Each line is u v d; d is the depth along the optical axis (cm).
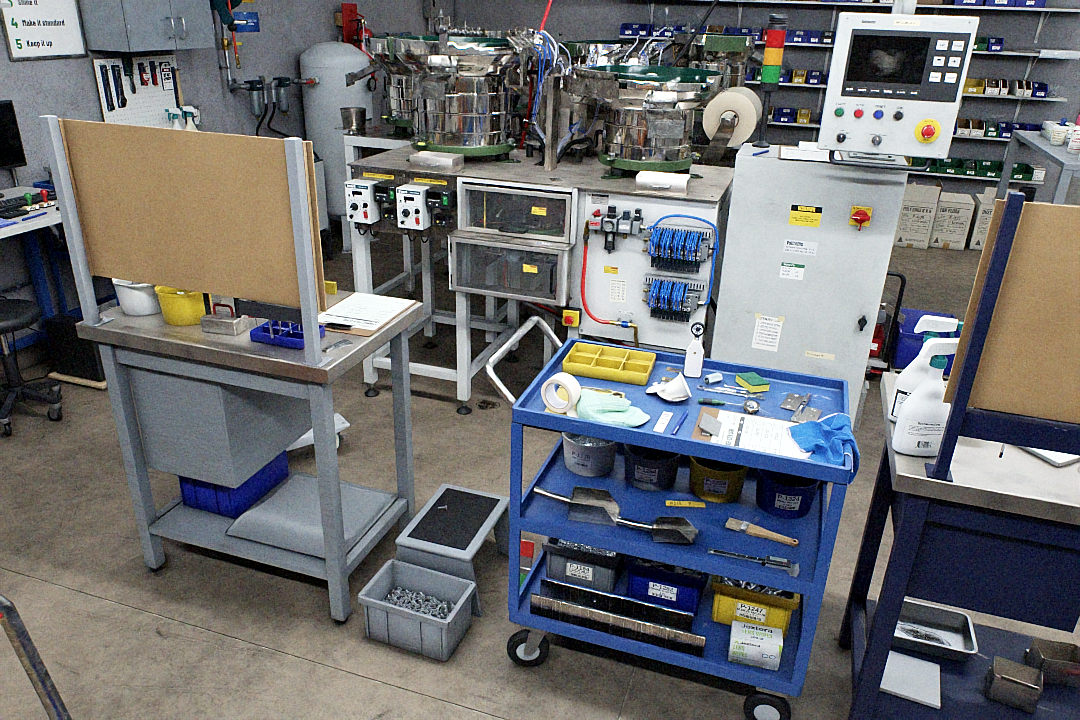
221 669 231.7
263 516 263.3
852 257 296.7
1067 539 167.6
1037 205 145.9
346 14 615.3
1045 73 672.0
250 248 207.0
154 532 261.2
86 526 291.5
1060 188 330.2
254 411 250.3
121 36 406.5
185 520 265.0
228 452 242.5
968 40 241.7
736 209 303.5
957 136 684.0
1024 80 675.9
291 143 186.3
